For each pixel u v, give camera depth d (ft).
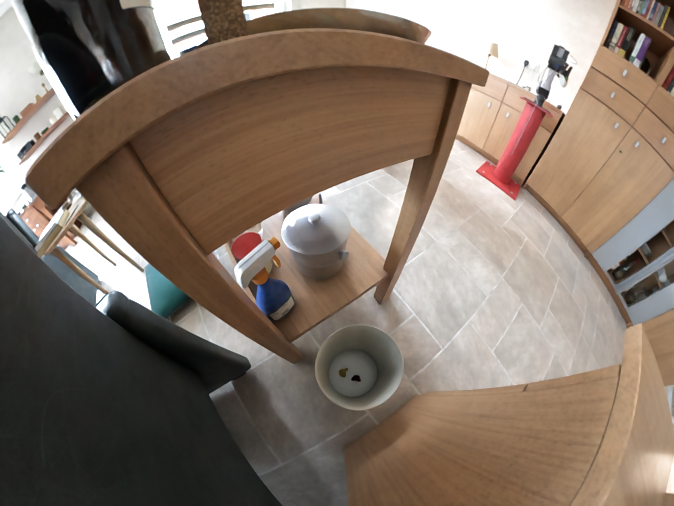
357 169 0.644
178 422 0.621
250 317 0.896
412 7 2.266
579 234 2.644
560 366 1.800
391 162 0.701
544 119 1.989
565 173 2.305
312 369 2.104
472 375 1.965
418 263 2.629
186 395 0.868
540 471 0.212
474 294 2.410
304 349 2.198
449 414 0.981
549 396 0.404
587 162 1.645
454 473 0.480
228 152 0.360
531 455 0.283
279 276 1.871
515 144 2.675
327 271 1.693
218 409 1.878
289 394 1.987
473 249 2.732
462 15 1.665
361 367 1.992
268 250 1.101
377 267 1.886
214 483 0.518
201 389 1.145
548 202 3.143
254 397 1.963
